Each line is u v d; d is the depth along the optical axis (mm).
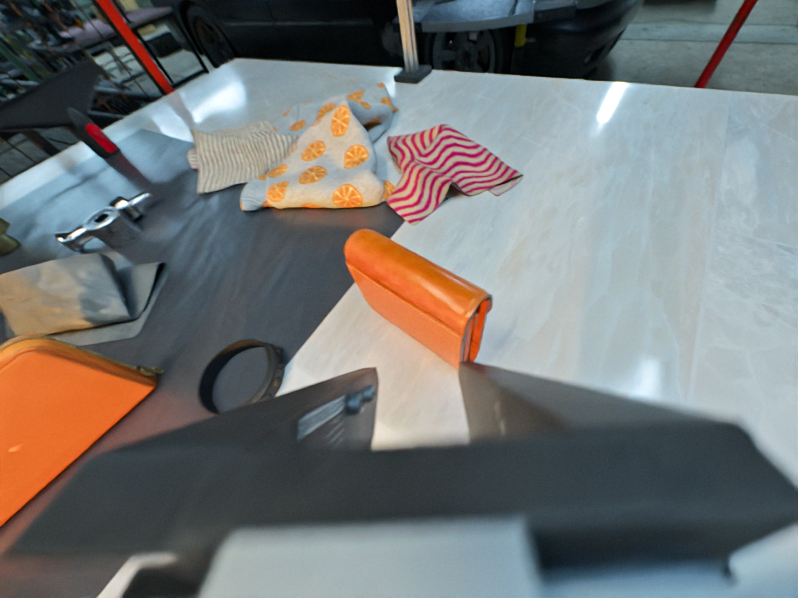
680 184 320
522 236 311
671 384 212
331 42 2313
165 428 248
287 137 452
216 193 447
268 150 451
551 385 58
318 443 52
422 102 519
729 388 205
